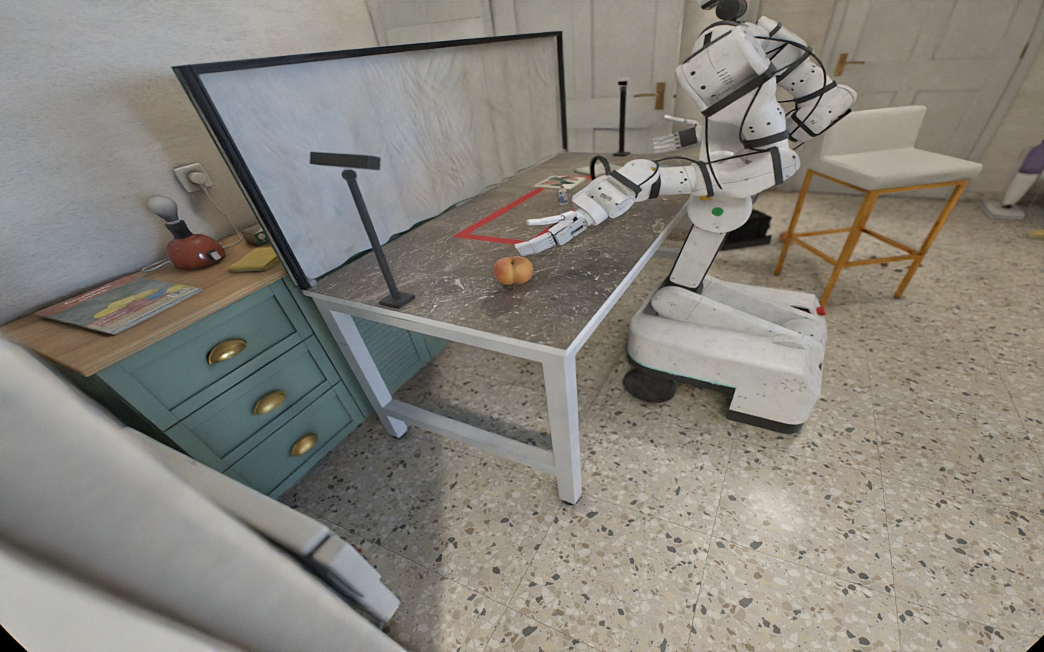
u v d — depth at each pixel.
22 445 0.274
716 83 0.890
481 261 1.214
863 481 1.313
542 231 1.359
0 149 0.957
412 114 1.343
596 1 2.118
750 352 1.347
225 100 0.902
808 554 1.149
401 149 1.359
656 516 1.276
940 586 1.058
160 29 1.148
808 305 1.504
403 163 1.383
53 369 1.073
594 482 1.392
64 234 1.085
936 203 3.046
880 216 2.936
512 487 1.401
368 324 1.508
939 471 1.320
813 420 1.526
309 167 1.110
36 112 0.991
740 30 0.829
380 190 1.332
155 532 0.358
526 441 1.558
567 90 2.450
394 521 1.330
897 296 2.099
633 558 1.179
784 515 1.245
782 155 0.953
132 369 0.920
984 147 2.815
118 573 0.341
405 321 1.052
